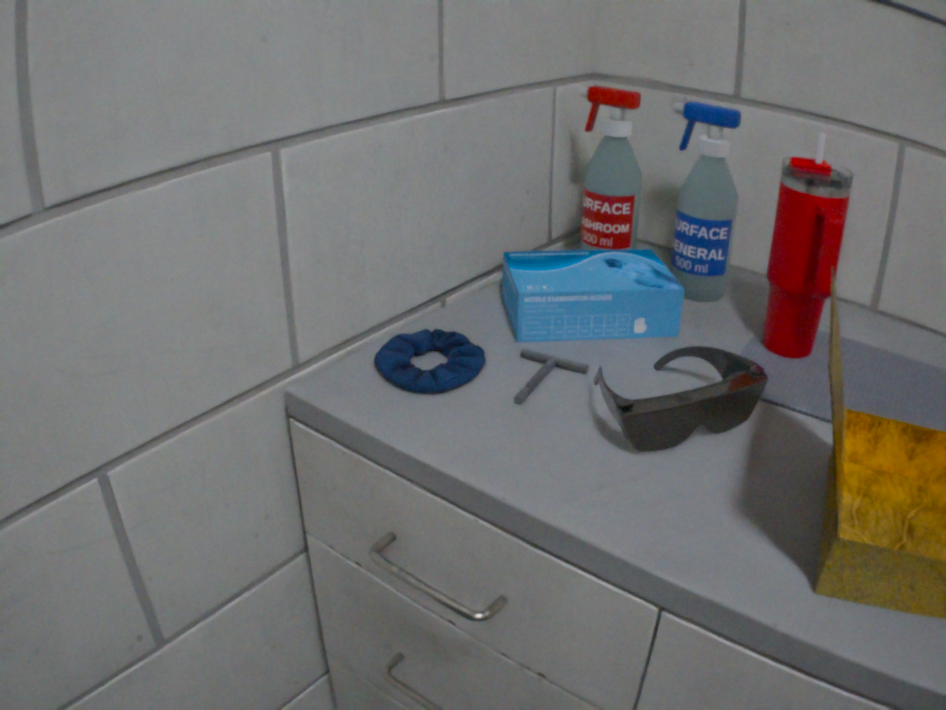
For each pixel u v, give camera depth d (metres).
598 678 0.595
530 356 0.773
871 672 0.419
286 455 0.782
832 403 0.422
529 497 0.588
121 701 0.685
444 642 0.722
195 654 0.756
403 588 0.730
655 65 0.955
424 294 0.880
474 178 0.886
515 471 0.617
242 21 0.577
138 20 0.504
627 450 0.641
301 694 0.934
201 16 0.546
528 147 0.951
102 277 0.556
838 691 0.442
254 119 0.623
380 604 0.772
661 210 1.036
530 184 0.980
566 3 0.918
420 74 0.761
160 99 0.545
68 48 0.467
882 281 0.867
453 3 0.762
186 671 0.751
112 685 0.671
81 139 0.504
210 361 0.668
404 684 0.750
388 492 0.681
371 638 0.816
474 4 0.787
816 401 0.699
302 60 0.640
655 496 0.586
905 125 0.768
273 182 0.666
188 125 0.574
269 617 0.835
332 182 0.717
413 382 0.714
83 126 0.501
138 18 0.503
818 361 0.769
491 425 0.675
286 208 0.684
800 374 0.745
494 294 0.918
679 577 0.507
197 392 0.667
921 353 0.791
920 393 0.709
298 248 0.710
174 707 0.750
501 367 0.765
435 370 0.723
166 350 0.627
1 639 0.551
